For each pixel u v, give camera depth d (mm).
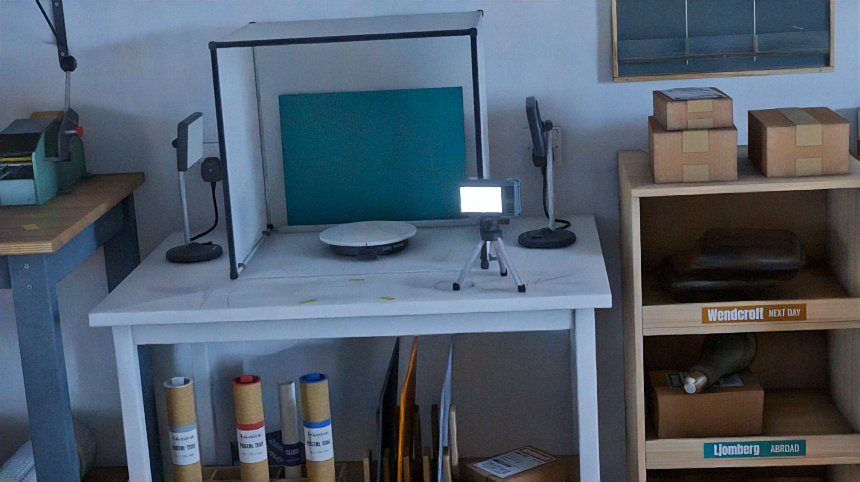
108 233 3127
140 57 3226
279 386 2913
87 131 3274
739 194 3183
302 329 2681
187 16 3198
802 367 3267
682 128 2798
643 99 3176
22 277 2685
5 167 2932
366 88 3152
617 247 3258
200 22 3199
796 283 3091
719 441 2888
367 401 3384
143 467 2760
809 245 3200
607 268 3271
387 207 3185
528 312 2645
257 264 2934
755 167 2908
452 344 3141
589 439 2688
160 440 3442
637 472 2942
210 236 3222
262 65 3157
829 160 2787
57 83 3253
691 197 3192
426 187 3171
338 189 3185
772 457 2889
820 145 2781
